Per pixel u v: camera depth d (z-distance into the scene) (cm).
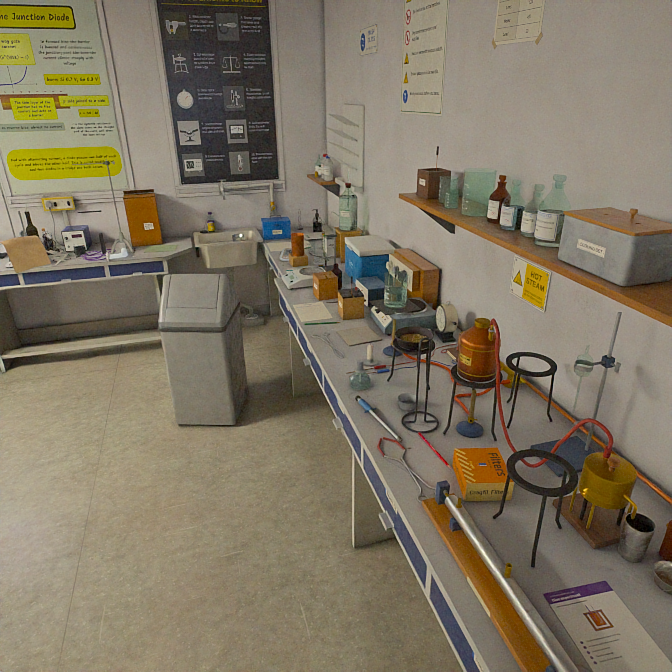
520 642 97.0
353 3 303.0
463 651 109.0
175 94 355.4
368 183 318.5
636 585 109.6
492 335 141.4
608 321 144.7
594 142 141.2
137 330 416.1
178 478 256.9
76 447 280.1
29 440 286.2
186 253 402.1
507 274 188.8
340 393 179.8
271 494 246.1
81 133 349.4
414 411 168.2
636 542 112.0
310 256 344.3
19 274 328.5
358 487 203.6
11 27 316.3
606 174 138.6
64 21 322.2
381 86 278.9
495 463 136.4
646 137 125.3
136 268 347.2
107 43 332.7
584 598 106.8
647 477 138.6
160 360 369.4
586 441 147.4
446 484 127.3
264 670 171.6
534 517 127.2
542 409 169.6
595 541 118.0
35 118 338.7
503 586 102.4
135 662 174.5
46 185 356.2
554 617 103.2
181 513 235.7
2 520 232.9
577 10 140.9
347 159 348.5
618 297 111.8
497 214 167.1
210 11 341.3
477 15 185.7
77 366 362.6
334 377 189.8
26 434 291.2
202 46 348.2
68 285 387.5
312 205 414.3
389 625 185.5
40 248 329.4
